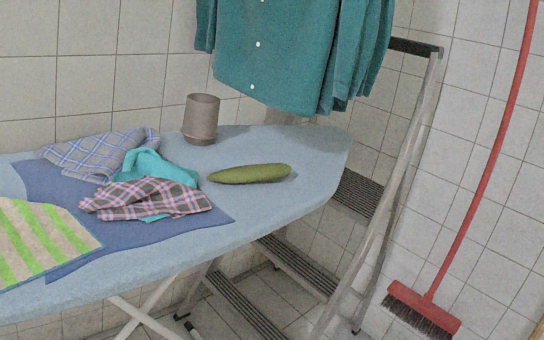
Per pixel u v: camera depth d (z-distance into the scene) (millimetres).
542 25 657
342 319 1138
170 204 538
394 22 1054
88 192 559
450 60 891
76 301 350
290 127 939
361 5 502
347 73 526
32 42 743
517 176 702
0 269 362
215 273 1146
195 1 939
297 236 1402
